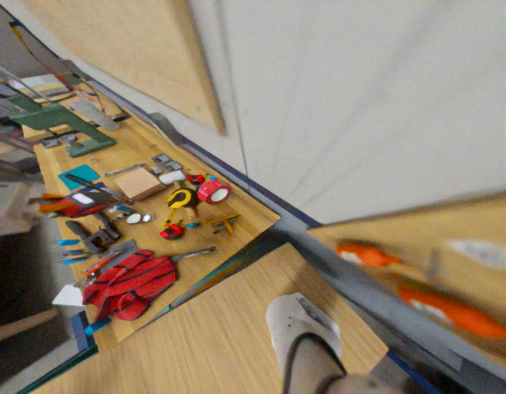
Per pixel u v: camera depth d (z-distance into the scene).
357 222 0.153
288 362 0.202
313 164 0.138
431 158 0.074
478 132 0.057
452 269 0.109
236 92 0.130
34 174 1.581
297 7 0.063
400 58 0.055
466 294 0.121
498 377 0.260
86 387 0.305
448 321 0.121
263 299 0.389
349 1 0.053
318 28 0.064
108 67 0.309
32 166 1.528
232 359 0.325
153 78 0.192
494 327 0.103
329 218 0.208
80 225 0.443
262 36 0.081
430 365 0.794
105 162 0.632
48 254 1.193
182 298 0.996
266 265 0.440
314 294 0.394
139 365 0.322
